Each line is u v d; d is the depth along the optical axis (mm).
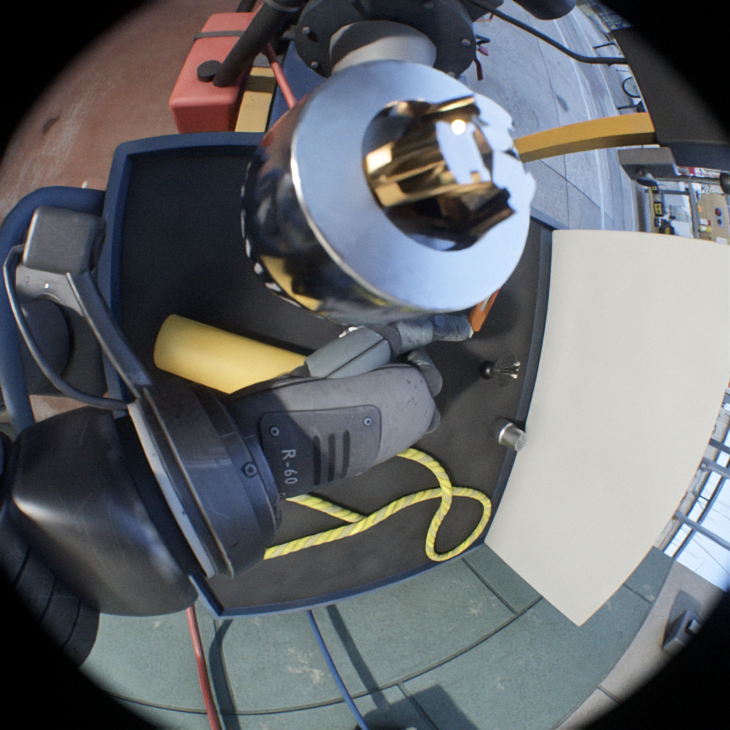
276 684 189
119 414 161
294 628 294
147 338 171
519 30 884
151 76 435
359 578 332
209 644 224
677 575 217
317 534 268
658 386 186
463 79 448
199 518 52
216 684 159
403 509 320
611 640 176
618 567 188
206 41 258
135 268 155
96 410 55
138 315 164
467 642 270
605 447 243
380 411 100
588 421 268
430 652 260
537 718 96
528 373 354
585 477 264
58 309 251
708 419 127
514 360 325
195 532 51
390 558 343
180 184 152
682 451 152
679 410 161
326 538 265
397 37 258
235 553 56
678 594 171
